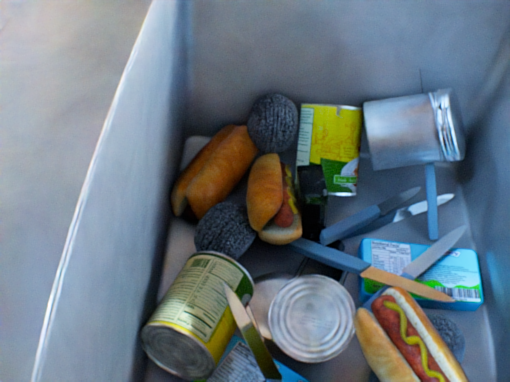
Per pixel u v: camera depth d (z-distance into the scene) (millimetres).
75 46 359
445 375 408
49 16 386
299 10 576
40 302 228
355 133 617
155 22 427
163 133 531
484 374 523
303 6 572
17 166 281
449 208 682
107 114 315
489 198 616
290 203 545
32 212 261
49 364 225
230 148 643
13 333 216
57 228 257
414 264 577
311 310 447
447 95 577
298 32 597
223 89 662
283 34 600
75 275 267
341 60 622
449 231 656
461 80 629
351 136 614
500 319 542
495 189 602
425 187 703
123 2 404
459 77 626
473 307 572
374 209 629
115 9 396
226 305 481
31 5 397
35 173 279
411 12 567
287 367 486
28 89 325
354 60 621
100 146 301
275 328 445
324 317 444
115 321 366
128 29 378
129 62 352
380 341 416
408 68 623
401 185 701
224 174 616
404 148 597
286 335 442
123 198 374
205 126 707
